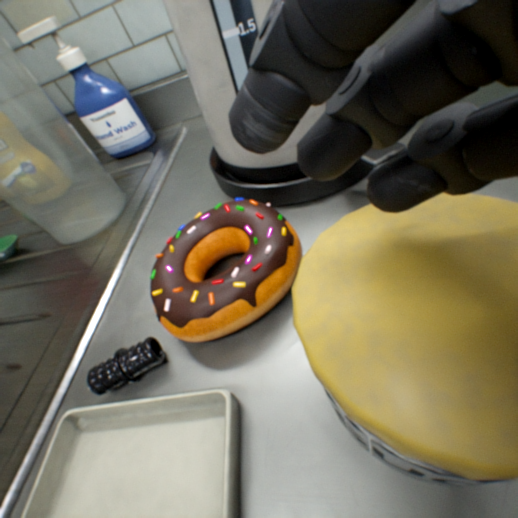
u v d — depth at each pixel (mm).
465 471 53
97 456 145
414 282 77
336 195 225
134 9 363
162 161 369
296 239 172
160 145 411
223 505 106
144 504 125
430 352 65
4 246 347
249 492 119
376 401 62
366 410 61
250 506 116
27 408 178
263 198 235
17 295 278
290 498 114
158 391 161
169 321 156
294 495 114
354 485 110
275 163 219
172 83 416
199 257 190
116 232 287
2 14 373
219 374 157
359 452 116
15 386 202
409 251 84
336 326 75
